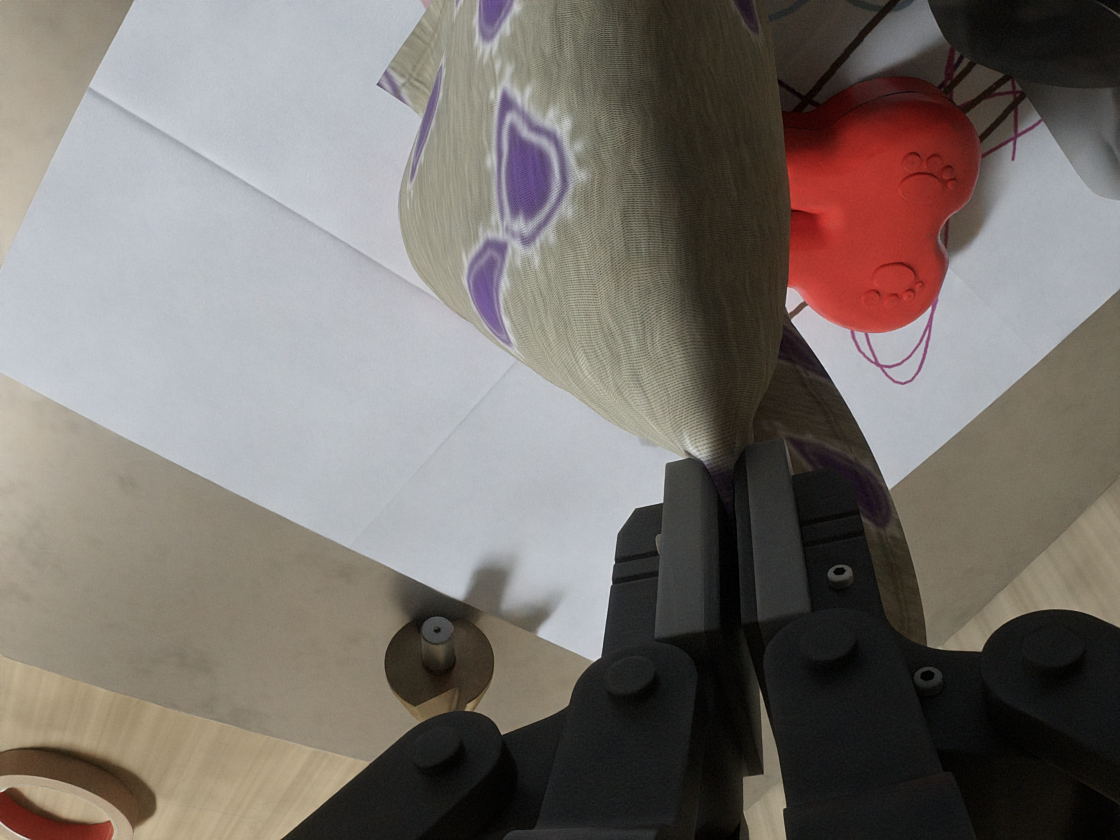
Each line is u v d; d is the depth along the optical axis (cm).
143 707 47.5
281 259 27.1
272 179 25.6
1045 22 21.9
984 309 29.9
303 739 41.5
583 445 32.1
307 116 24.6
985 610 40.0
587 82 14.3
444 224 18.6
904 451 33.4
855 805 6.0
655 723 8.0
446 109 18.8
